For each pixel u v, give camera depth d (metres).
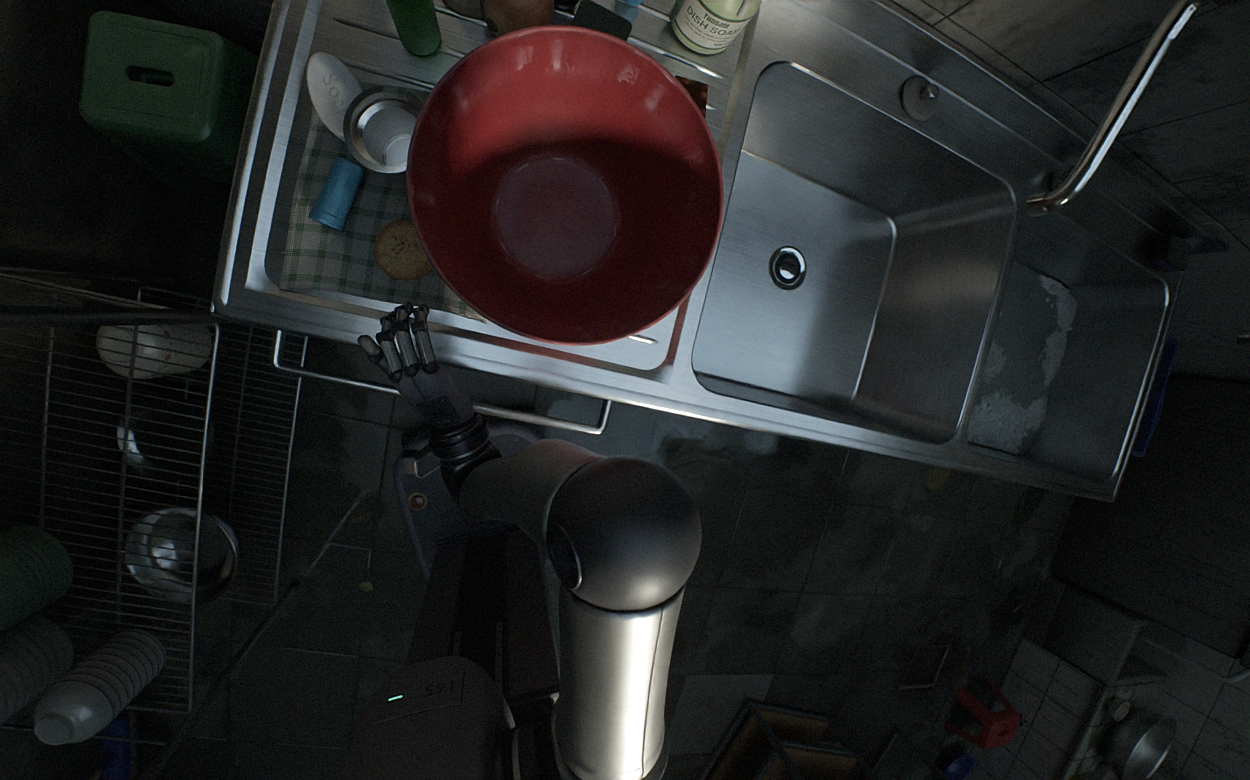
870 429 0.684
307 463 1.246
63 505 0.885
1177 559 1.686
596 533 0.226
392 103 0.405
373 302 0.498
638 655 0.254
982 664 2.149
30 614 0.634
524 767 0.352
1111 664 1.813
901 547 1.843
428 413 0.448
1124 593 1.834
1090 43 0.484
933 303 0.820
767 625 1.732
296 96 0.443
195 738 1.278
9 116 0.627
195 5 0.842
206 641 1.246
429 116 0.354
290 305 0.471
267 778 1.356
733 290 0.861
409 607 1.384
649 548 0.224
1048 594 2.132
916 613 1.943
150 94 0.630
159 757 0.696
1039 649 2.107
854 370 0.957
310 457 1.246
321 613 1.319
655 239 0.507
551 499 0.271
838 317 0.927
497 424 1.130
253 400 1.187
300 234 0.465
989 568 2.024
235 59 0.674
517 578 0.928
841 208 0.889
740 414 0.622
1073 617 2.002
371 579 1.341
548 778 0.346
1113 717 1.768
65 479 0.882
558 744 0.316
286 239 0.465
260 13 0.843
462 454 0.463
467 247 0.459
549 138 0.492
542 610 0.812
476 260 0.467
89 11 0.706
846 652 1.871
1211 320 1.156
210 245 1.100
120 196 0.885
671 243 0.485
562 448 0.317
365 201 0.476
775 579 1.702
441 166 0.405
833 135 0.697
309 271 0.473
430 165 0.385
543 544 0.280
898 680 1.995
